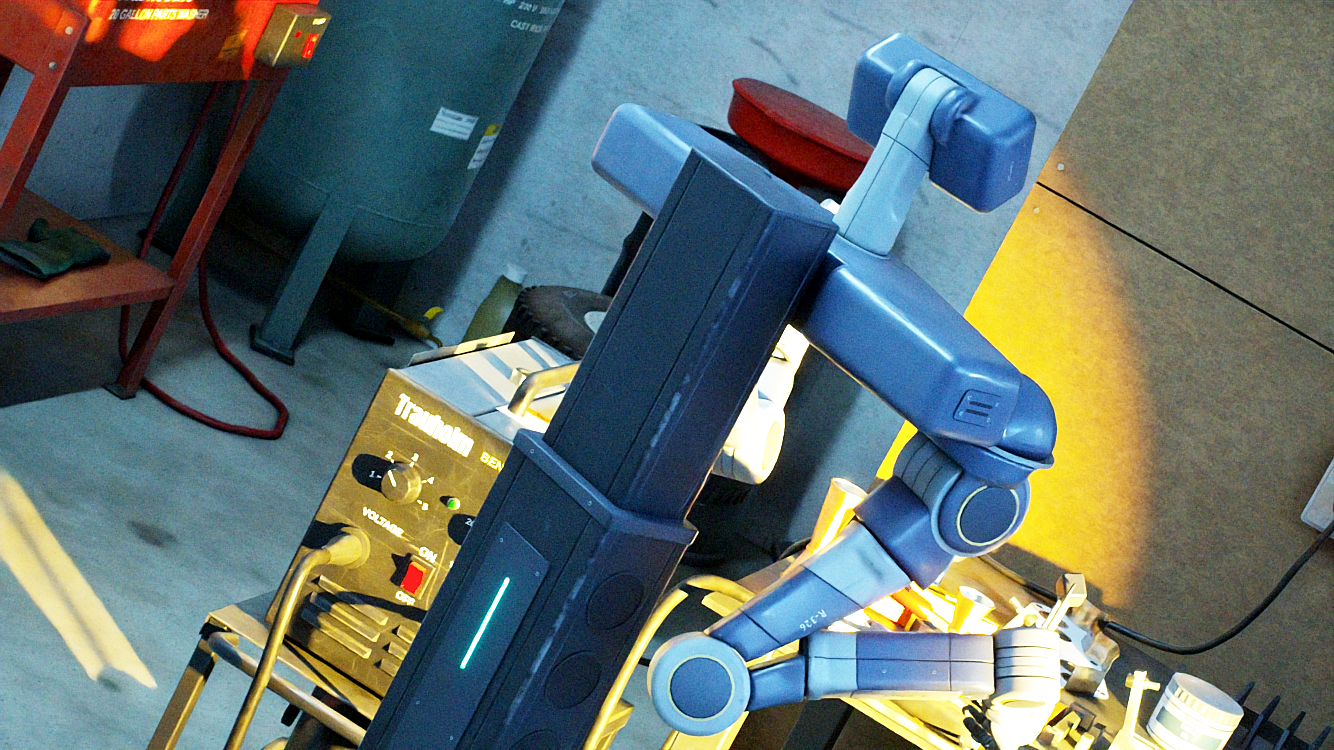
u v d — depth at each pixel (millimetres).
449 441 3952
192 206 7036
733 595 3774
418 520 3975
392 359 7126
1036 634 3236
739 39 7055
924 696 3248
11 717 4741
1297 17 4278
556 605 3233
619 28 7136
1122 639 4431
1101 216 4384
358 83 6654
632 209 7167
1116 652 4193
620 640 3291
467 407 3981
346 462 3997
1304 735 4366
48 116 5284
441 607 3340
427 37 6631
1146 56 4345
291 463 6250
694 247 3203
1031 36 6860
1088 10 6817
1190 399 4371
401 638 3997
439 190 6804
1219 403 4359
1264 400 4340
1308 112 4285
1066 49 6840
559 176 7211
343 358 6973
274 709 5204
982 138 3243
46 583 5223
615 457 3231
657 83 7121
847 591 3217
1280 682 4369
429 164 6749
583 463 3259
